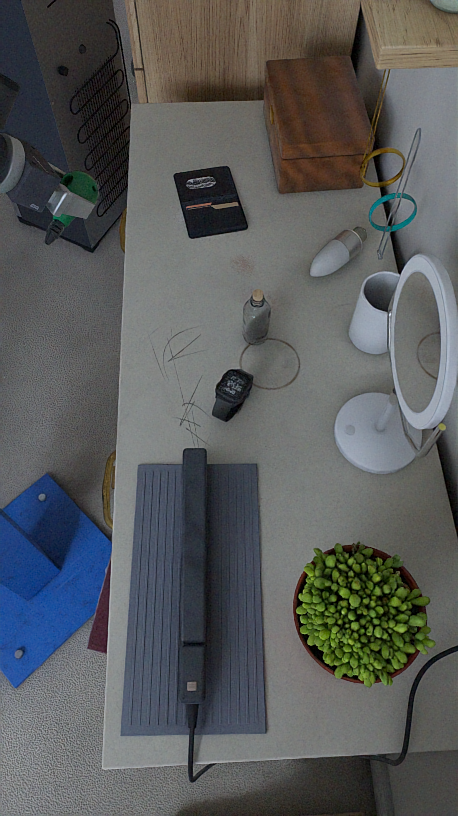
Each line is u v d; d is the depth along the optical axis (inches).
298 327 36.72
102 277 76.37
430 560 30.27
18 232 79.71
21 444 65.70
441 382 22.81
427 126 34.48
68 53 58.88
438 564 30.18
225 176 42.38
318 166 40.04
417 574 29.94
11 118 64.20
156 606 29.04
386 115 42.13
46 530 60.80
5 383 69.19
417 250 36.89
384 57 20.14
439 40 20.05
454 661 28.12
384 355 35.83
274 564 30.12
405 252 39.16
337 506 31.52
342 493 31.85
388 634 24.09
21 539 48.28
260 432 33.45
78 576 58.73
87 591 58.08
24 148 29.05
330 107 40.06
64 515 61.52
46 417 67.23
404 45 19.93
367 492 31.89
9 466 64.51
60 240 79.14
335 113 39.79
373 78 45.00
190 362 35.52
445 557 30.34
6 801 50.73
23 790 51.09
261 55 47.96
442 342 22.55
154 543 30.44
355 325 34.90
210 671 27.71
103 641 39.32
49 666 55.51
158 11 44.70
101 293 75.20
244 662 27.92
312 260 39.15
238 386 32.17
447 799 35.62
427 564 30.17
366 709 27.17
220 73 49.10
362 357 35.76
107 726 26.79
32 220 78.73
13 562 49.91
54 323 73.07
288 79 41.36
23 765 51.92
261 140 44.34
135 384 34.81
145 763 26.16
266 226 40.47
